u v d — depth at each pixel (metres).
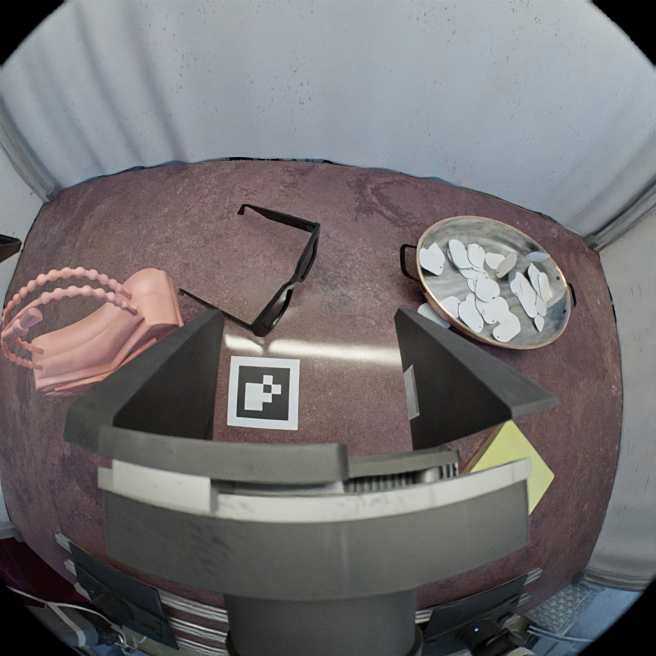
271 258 0.367
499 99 0.246
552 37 0.095
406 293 0.368
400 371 0.337
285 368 0.327
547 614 0.419
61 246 0.349
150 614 0.162
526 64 0.167
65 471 0.245
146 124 0.315
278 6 0.155
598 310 0.404
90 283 0.335
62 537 0.190
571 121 0.217
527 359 0.356
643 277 0.308
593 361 0.368
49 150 0.266
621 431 0.327
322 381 0.327
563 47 0.100
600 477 0.298
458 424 0.079
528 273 0.388
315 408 0.317
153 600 0.182
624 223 0.328
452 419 0.084
